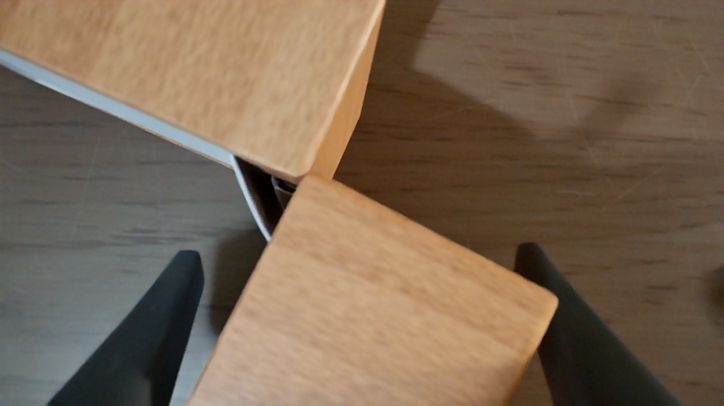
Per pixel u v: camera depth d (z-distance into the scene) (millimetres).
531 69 184
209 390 83
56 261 170
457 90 182
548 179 182
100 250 171
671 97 187
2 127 171
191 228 173
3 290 168
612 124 185
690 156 186
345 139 152
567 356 87
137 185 173
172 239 173
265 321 84
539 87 184
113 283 171
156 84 85
